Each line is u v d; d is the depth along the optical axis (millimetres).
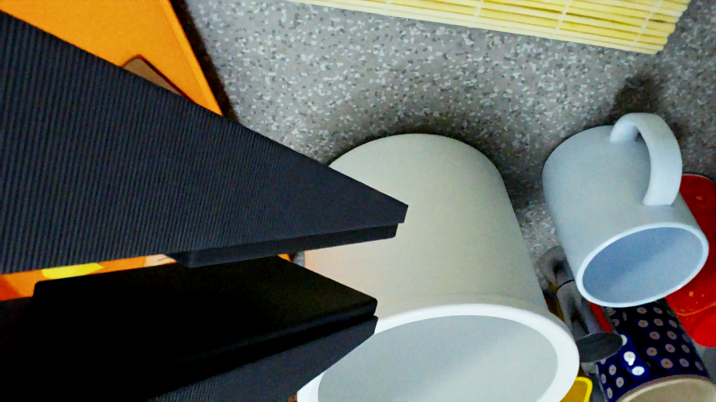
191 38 416
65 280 64
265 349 66
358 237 73
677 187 430
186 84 435
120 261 542
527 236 573
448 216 425
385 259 407
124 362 56
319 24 418
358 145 487
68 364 54
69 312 60
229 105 452
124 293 65
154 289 68
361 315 79
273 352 65
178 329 60
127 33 407
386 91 457
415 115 473
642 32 431
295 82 445
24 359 53
